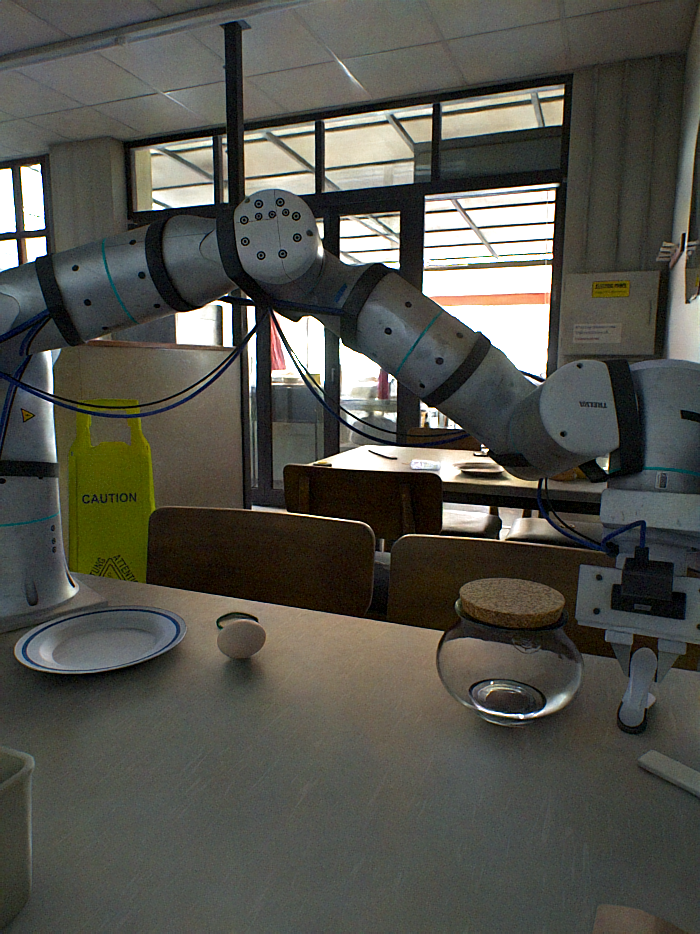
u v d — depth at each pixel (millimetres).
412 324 752
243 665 726
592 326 3742
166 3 3021
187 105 4216
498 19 3148
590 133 3669
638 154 3632
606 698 657
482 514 2692
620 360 655
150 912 399
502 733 594
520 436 725
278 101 4145
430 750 567
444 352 748
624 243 3724
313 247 705
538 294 10812
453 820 480
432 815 486
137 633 801
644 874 430
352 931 386
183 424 2994
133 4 3031
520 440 729
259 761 551
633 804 499
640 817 485
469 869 434
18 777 380
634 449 640
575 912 400
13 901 389
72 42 3356
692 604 626
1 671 709
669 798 506
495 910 401
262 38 3343
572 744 577
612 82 3627
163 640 759
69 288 722
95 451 2084
